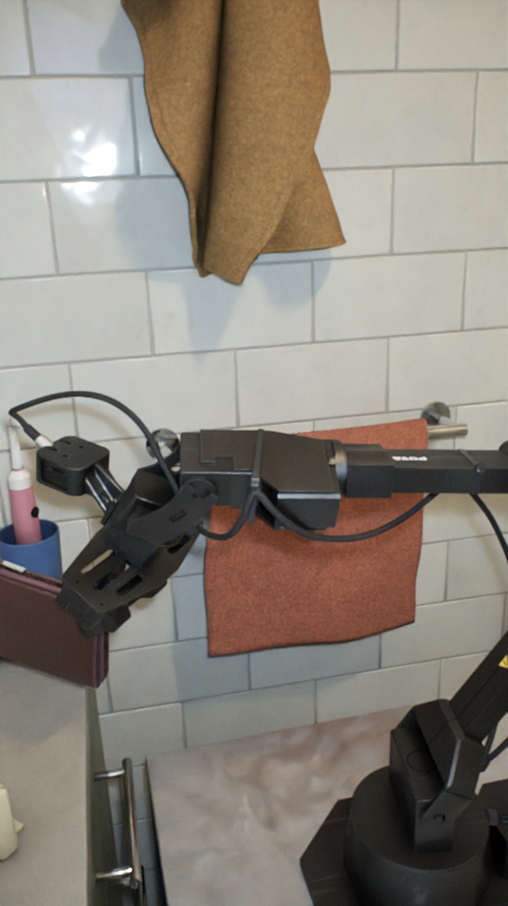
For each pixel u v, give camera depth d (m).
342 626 1.008
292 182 0.769
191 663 1.094
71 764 0.670
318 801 0.815
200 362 0.946
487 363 1.028
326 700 1.167
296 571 0.966
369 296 0.962
